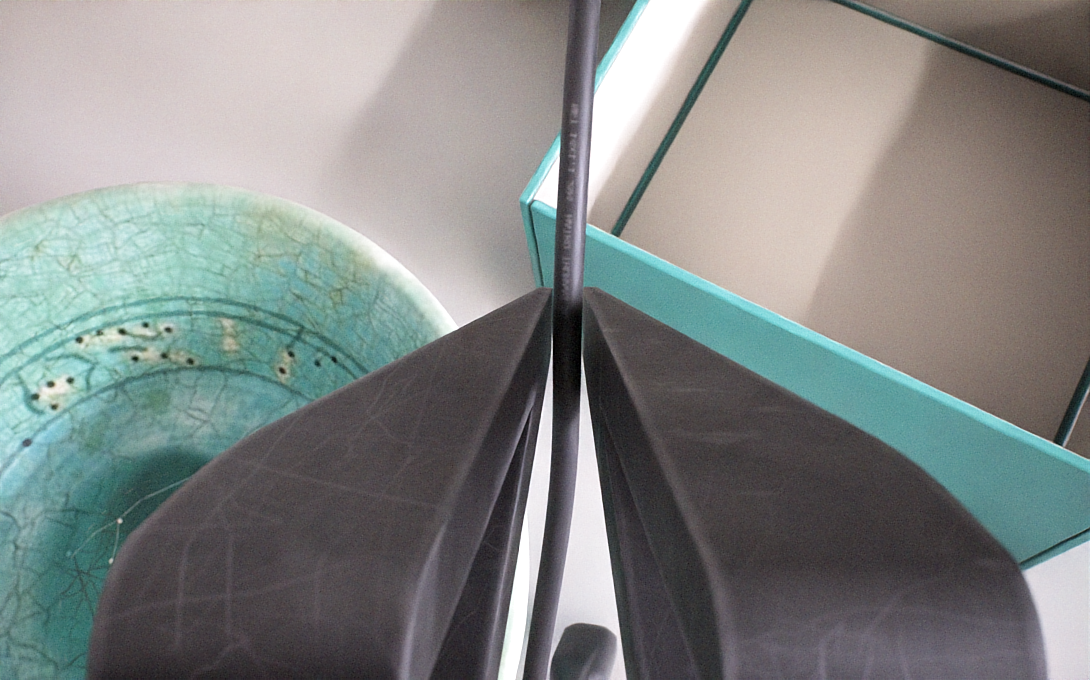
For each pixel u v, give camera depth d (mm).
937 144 309
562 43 330
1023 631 71
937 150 308
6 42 341
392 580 73
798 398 103
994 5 300
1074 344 289
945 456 231
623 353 117
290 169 322
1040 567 274
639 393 105
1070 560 274
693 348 118
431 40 333
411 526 79
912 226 302
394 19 336
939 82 315
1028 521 240
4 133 331
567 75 129
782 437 94
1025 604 72
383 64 331
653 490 94
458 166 319
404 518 80
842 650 71
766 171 310
